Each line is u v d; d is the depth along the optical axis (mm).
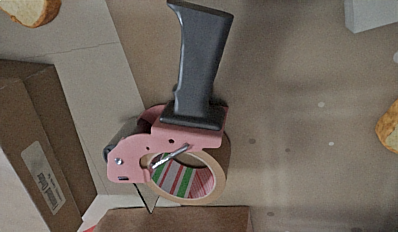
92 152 359
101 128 327
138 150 248
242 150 300
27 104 250
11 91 231
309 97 244
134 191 393
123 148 251
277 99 252
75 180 351
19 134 245
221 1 211
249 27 218
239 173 323
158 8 225
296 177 307
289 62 229
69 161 332
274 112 261
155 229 363
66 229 340
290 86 242
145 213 396
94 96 299
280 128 271
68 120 320
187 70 207
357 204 313
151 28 236
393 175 277
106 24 244
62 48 270
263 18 212
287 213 349
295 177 308
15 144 243
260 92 252
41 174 281
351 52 213
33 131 262
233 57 237
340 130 258
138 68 264
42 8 224
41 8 224
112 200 421
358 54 213
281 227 370
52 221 310
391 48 205
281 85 243
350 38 207
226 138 282
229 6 212
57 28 257
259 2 205
